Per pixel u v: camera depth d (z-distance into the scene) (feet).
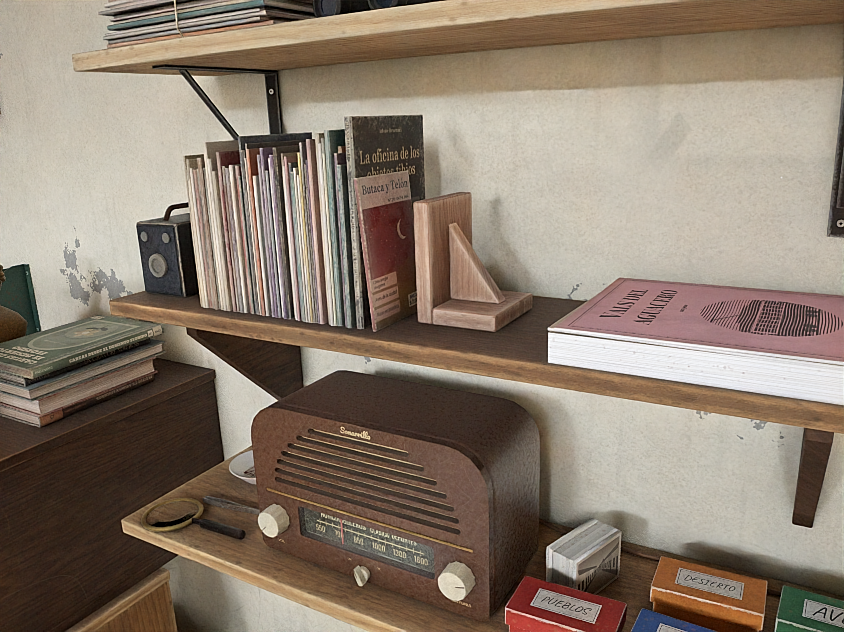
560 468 3.277
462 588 2.563
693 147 2.632
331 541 3.010
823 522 2.730
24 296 5.170
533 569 3.008
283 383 3.813
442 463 2.561
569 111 2.835
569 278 3.018
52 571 3.514
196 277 3.339
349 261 2.654
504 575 2.717
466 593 2.569
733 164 2.576
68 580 3.600
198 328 3.034
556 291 3.063
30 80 4.572
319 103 3.446
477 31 2.267
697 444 2.914
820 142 2.415
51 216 4.827
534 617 2.434
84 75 4.283
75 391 3.683
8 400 3.665
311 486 2.947
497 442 2.650
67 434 3.494
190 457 4.255
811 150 2.435
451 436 2.607
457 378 3.443
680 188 2.693
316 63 3.219
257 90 3.622
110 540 3.806
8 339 4.052
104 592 3.803
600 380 2.148
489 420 2.748
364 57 3.022
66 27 4.259
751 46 2.448
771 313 2.276
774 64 2.426
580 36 2.504
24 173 4.867
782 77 2.424
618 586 2.873
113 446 3.764
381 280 2.673
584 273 2.978
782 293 2.518
